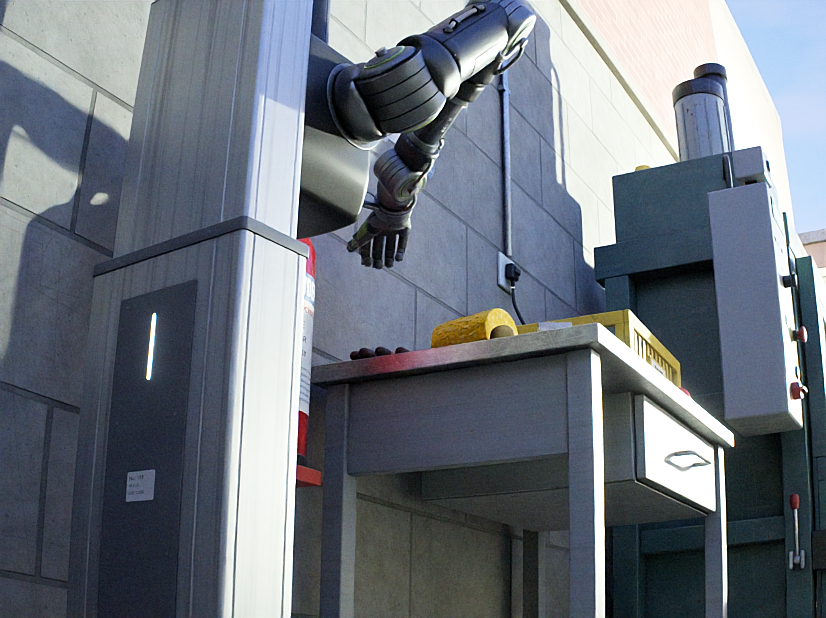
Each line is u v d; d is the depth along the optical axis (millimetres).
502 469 1831
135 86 1498
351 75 1345
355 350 1914
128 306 1180
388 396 1685
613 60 3648
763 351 2357
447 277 2284
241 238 1101
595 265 2932
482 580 2205
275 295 1123
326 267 1874
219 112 1212
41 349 1268
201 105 1238
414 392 1663
